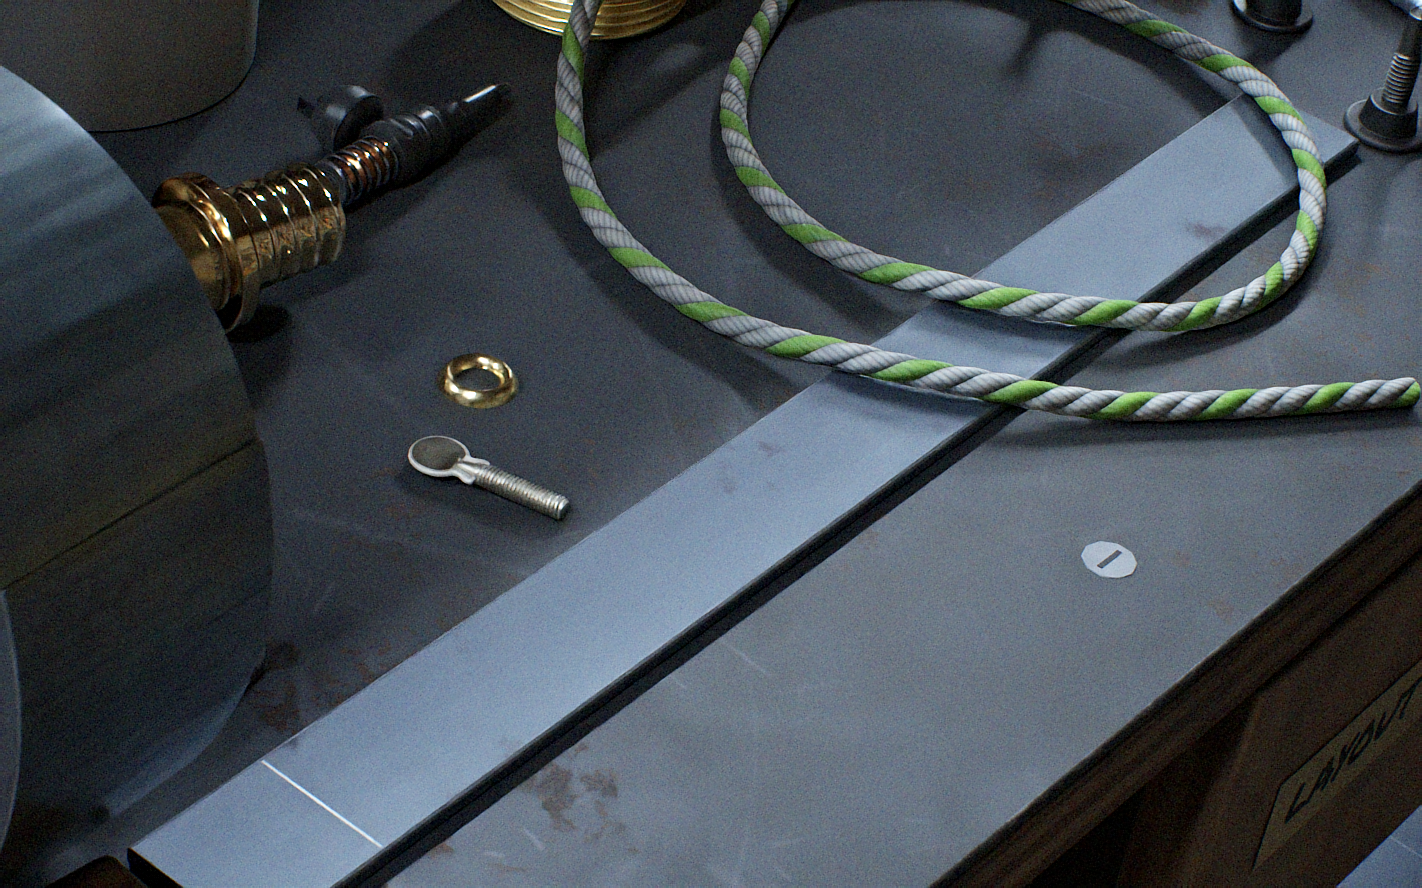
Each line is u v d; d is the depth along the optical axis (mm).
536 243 596
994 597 536
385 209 598
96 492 391
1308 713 591
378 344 566
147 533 398
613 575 523
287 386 554
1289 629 558
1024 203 628
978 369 569
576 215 604
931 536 546
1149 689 524
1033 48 673
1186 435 577
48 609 385
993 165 636
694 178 619
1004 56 668
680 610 519
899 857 487
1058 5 687
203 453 407
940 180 630
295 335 565
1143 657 530
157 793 477
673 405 564
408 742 488
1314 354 602
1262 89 657
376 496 535
